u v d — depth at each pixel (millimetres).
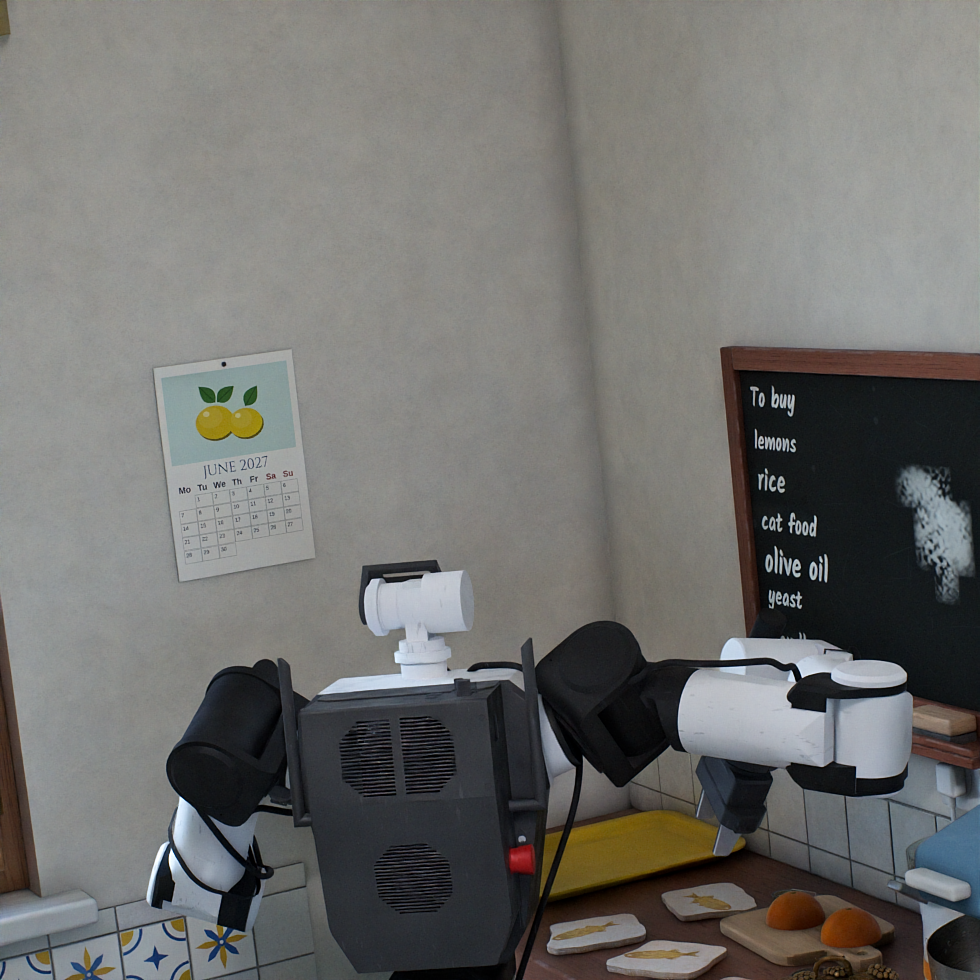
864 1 2899
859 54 2925
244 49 3372
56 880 3337
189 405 3370
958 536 2874
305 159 3425
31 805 3313
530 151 3585
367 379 3493
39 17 3237
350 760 2475
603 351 3615
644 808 3706
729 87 3195
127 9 3291
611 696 2531
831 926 2949
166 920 3410
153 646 3376
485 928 2506
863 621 3084
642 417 3540
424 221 3516
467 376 3566
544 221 3604
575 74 3562
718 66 3211
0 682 3332
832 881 3258
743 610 3368
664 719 2545
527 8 3565
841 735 2481
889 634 3036
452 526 3573
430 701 2466
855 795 2472
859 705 2463
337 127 3443
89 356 3304
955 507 2871
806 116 3046
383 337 3500
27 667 3296
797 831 3315
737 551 3358
